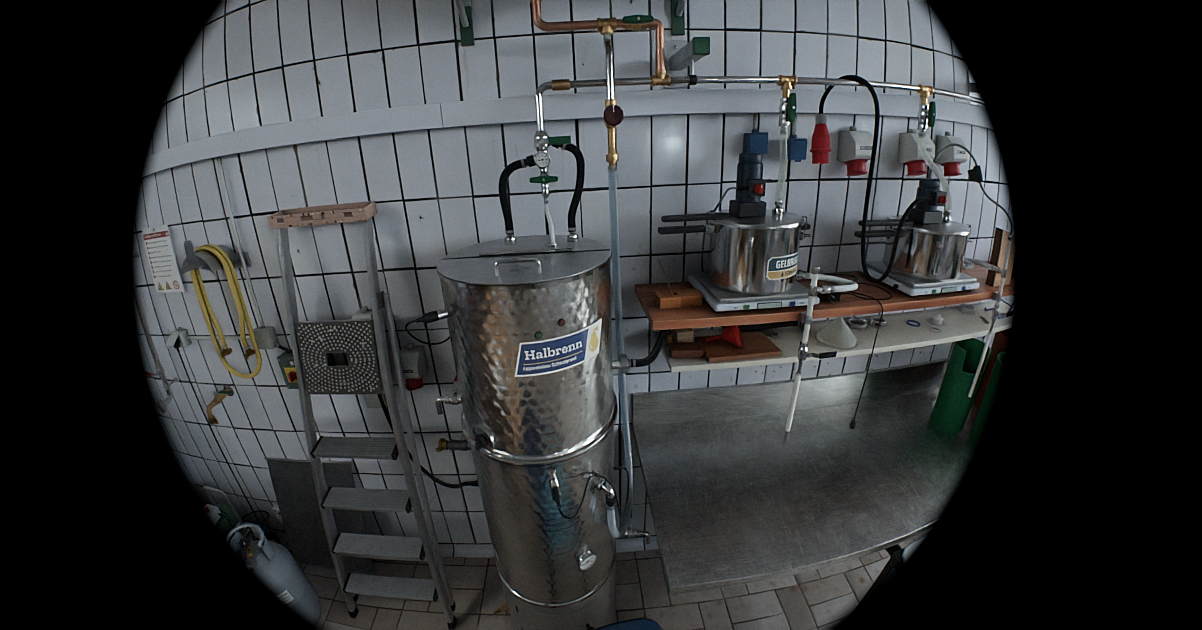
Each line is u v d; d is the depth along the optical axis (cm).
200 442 166.8
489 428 99.0
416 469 143.0
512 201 133.2
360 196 131.5
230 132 117.3
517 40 117.6
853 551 97.3
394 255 138.4
